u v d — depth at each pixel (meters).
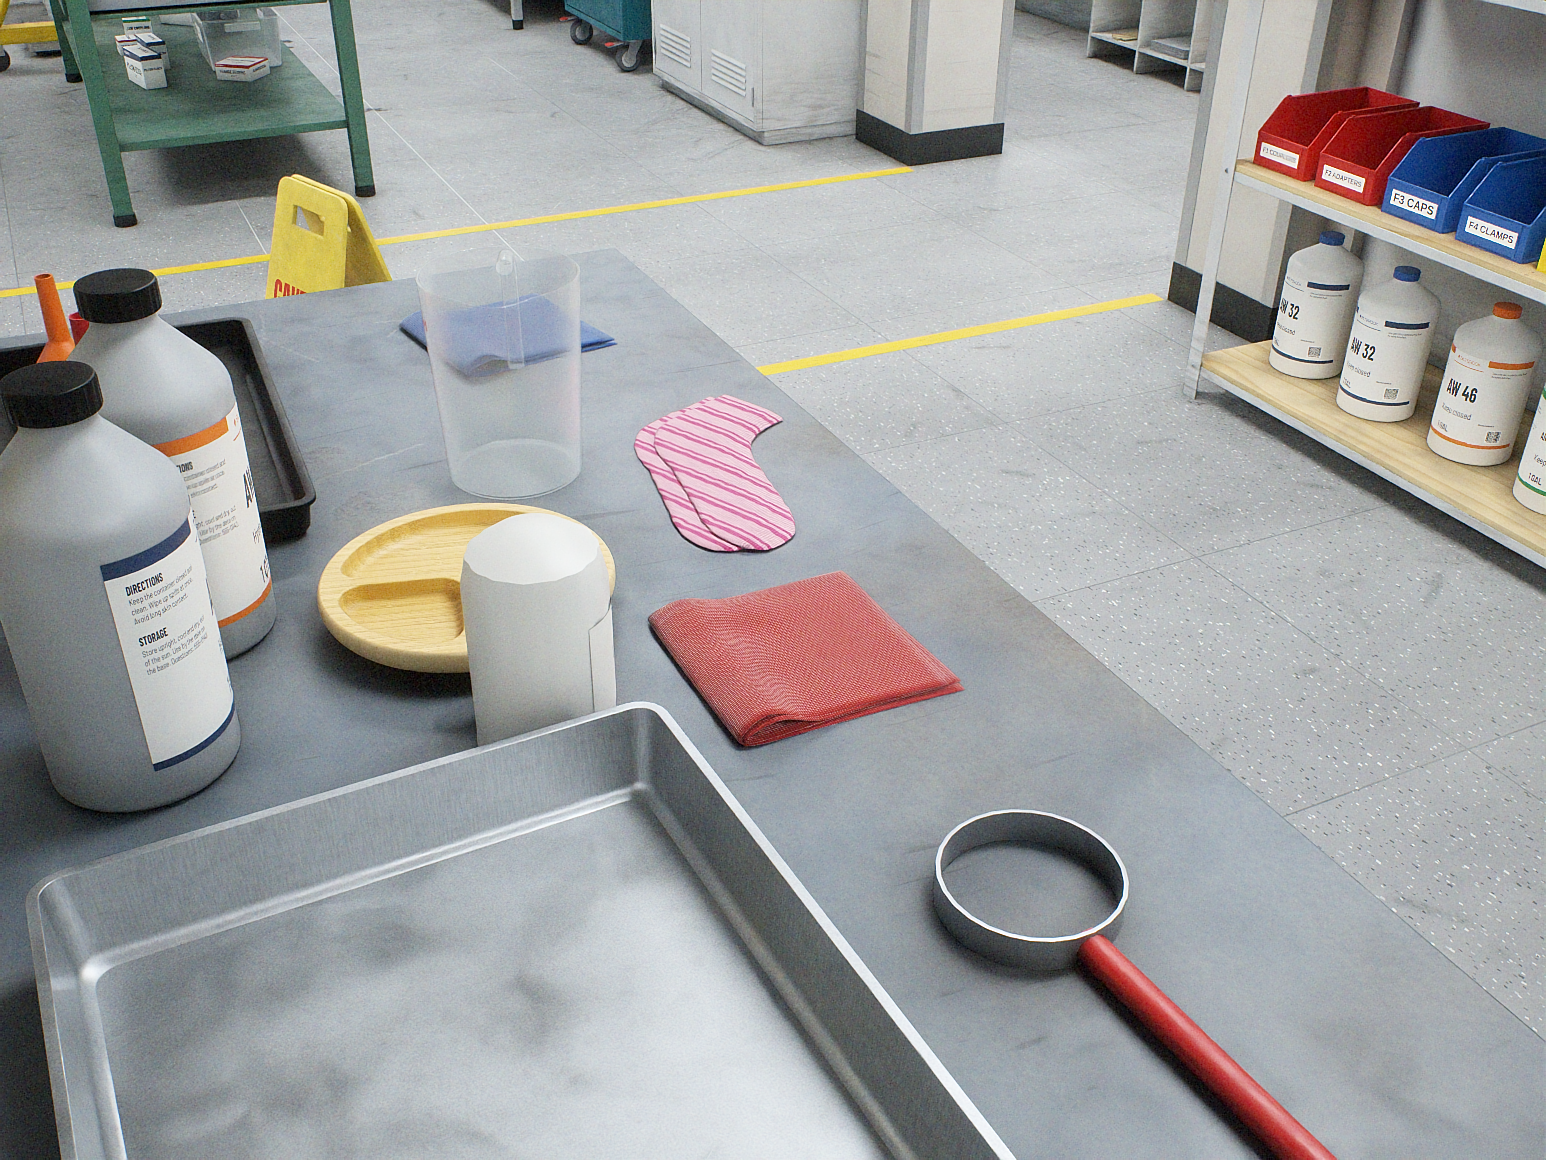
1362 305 2.888
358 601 0.898
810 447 1.117
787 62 4.839
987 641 0.896
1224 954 0.679
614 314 1.343
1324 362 3.101
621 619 0.914
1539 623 2.493
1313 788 2.121
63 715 0.721
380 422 1.149
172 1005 0.647
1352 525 2.775
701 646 0.868
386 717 0.827
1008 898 0.709
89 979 0.658
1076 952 0.667
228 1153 0.583
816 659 0.871
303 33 6.403
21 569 0.677
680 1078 0.616
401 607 0.897
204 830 0.672
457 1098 0.606
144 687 0.721
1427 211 2.633
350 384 1.209
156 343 0.791
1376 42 3.150
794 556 0.980
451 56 6.047
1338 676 2.358
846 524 1.017
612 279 1.420
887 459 2.994
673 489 1.052
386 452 1.105
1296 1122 0.583
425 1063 0.621
